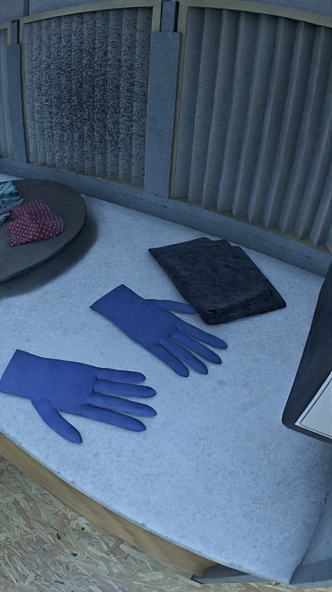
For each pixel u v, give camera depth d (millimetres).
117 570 827
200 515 348
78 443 407
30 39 706
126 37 605
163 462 401
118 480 378
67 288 632
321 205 655
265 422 450
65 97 776
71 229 658
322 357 85
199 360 521
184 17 517
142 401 469
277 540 318
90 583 778
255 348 552
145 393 470
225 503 360
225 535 327
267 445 422
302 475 386
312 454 409
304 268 720
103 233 776
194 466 399
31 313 578
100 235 769
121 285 638
